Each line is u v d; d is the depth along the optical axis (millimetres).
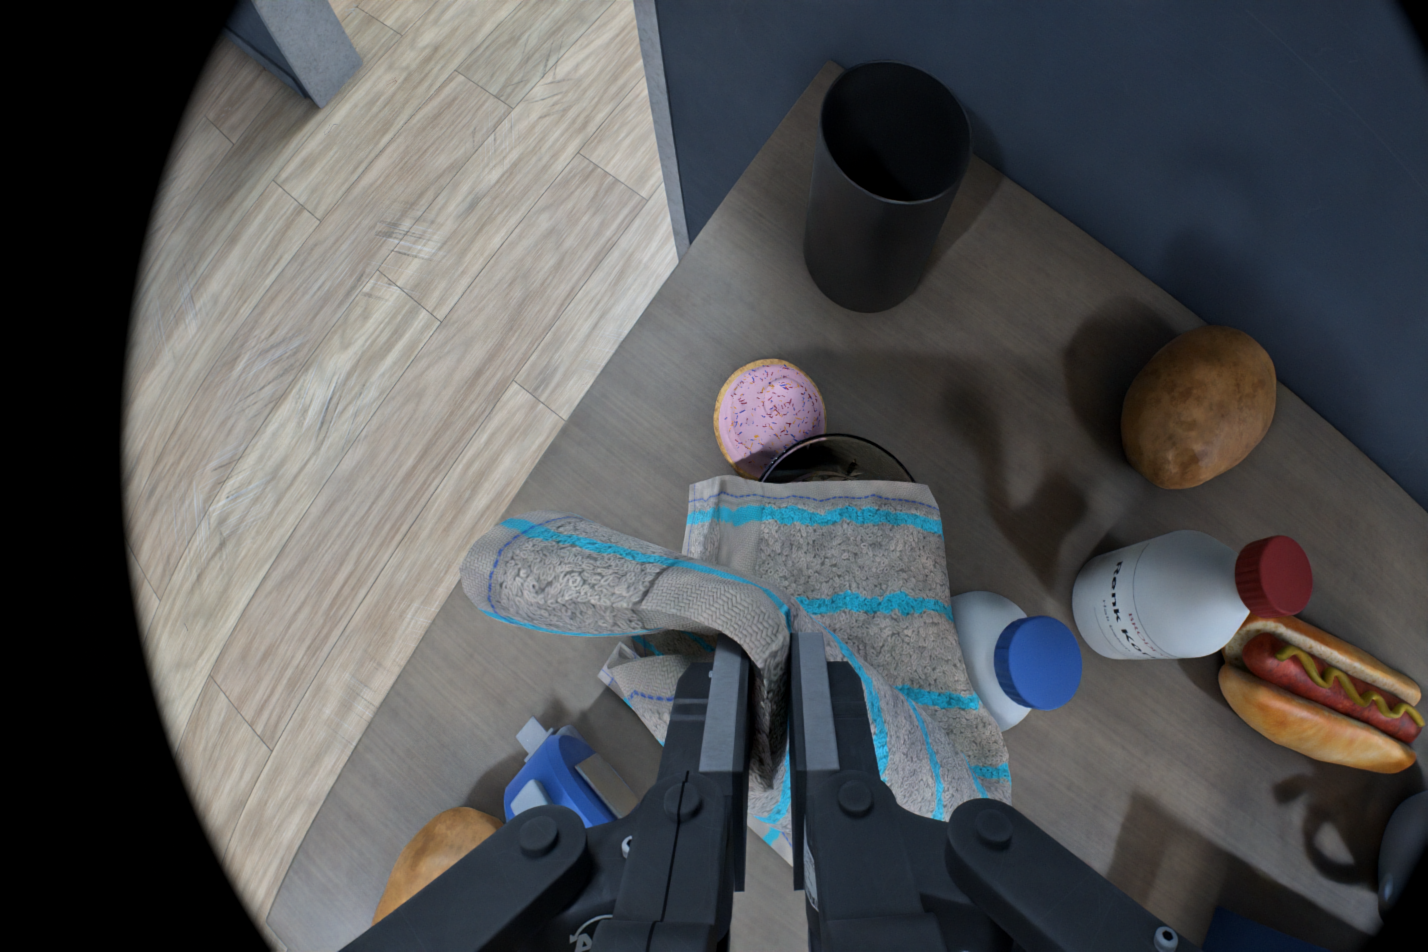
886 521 257
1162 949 62
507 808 245
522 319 1306
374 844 282
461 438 1228
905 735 169
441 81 1442
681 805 80
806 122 419
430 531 1175
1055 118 372
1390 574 382
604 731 310
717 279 381
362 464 1191
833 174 297
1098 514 369
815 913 84
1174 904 315
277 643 1084
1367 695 309
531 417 1255
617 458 346
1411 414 358
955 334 389
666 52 536
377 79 1427
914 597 243
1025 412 381
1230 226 353
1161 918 313
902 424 370
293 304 1258
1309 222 318
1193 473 334
